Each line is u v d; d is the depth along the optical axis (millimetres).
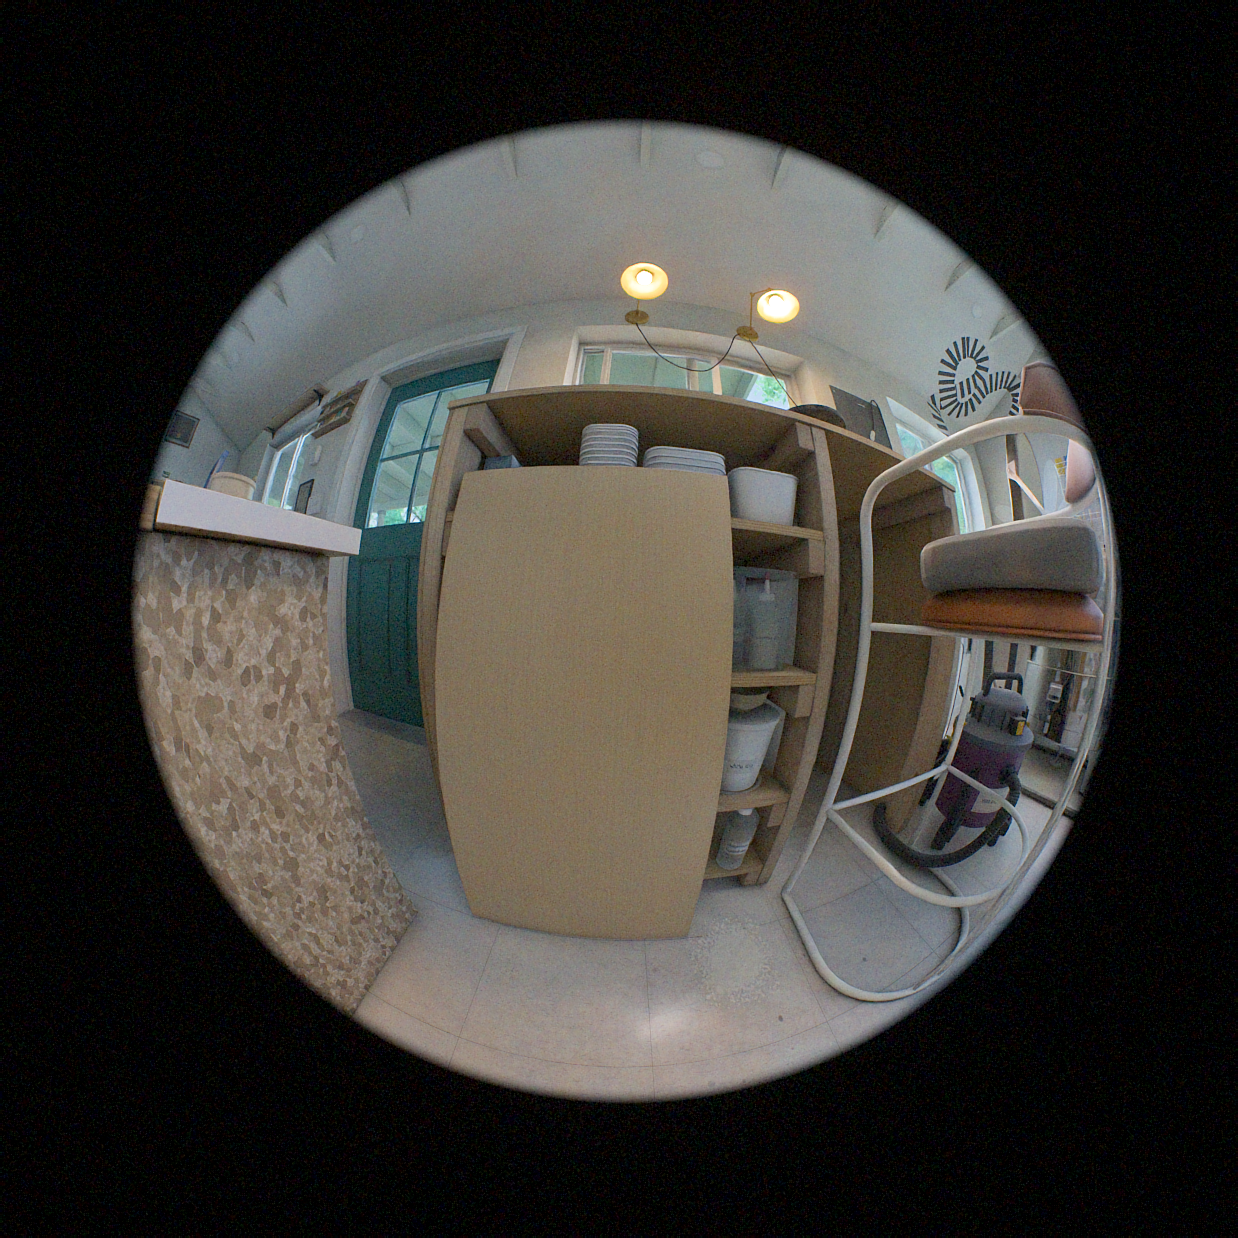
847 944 189
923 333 528
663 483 416
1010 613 130
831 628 429
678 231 521
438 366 1016
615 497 412
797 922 296
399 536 1090
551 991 182
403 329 843
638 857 353
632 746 375
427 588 422
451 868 438
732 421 465
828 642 430
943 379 718
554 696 381
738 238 499
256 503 109
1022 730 205
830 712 962
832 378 946
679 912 337
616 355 1073
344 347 745
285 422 898
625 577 399
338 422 899
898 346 724
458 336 923
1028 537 92
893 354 795
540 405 444
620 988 204
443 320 888
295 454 1057
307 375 754
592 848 355
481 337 914
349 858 191
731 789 477
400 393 1062
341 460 925
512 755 370
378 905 191
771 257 556
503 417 470
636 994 190
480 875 340
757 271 662
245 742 98
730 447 565
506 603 393
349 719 990
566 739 374
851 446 441
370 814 502
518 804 361
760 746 463
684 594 398
